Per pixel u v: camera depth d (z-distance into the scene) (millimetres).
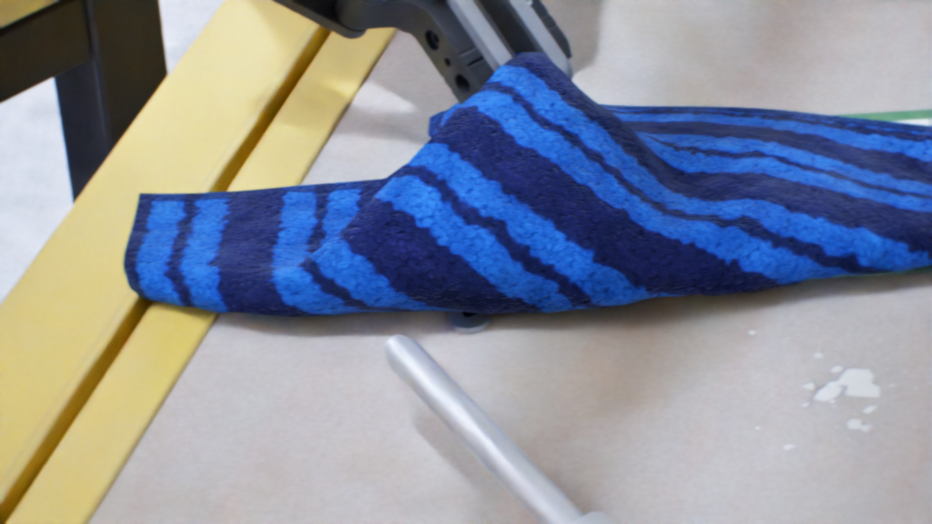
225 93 833
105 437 701
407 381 678
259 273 733
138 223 770
